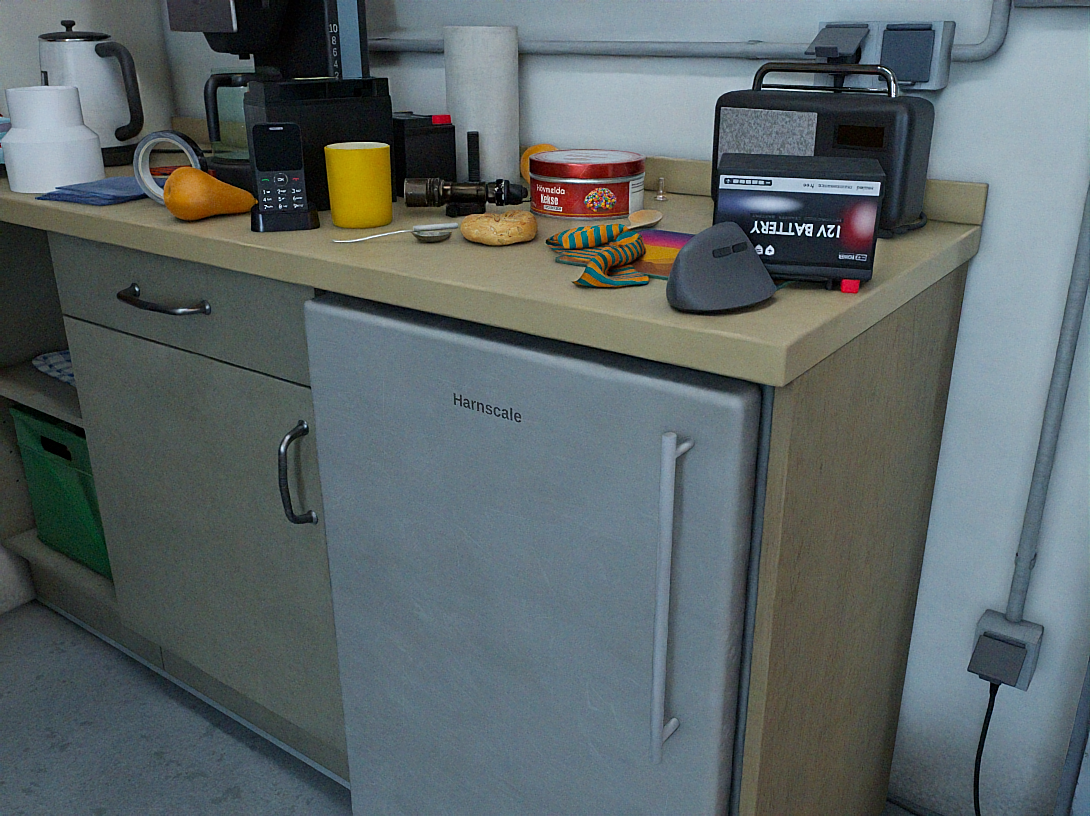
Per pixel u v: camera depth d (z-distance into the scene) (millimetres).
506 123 1482
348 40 1509
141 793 1572
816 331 831
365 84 1341
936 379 1215
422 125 1404
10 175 1499
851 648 1159
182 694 1803
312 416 1240
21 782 1597
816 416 883
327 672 1397
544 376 941
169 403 1431
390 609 1197
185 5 1415
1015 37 1151
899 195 1120
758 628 918
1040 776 1407
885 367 1026
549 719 1085
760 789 987
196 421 1403
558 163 1249
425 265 1040
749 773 978
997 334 1262
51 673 1863
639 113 1469
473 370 995
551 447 963
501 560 1054
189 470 1454
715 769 970
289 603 1401
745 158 950
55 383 1837
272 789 1579
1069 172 1160
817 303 894
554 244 1120
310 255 1092
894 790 1560
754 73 1348
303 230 1217
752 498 890
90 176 1523
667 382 866
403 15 1677
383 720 1278
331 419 1154
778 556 883
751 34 1334
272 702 1514
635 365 903
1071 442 1248
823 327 843
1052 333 1223
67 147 1484
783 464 851
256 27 1427
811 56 1273
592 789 1078
